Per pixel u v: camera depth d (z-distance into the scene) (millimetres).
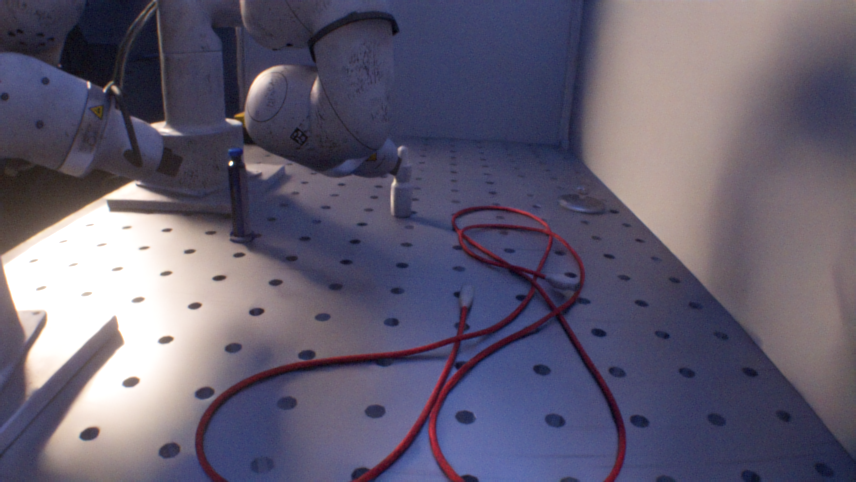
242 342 347
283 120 378
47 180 3132
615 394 311
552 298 429
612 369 340
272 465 252
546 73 998
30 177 2451
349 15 336
